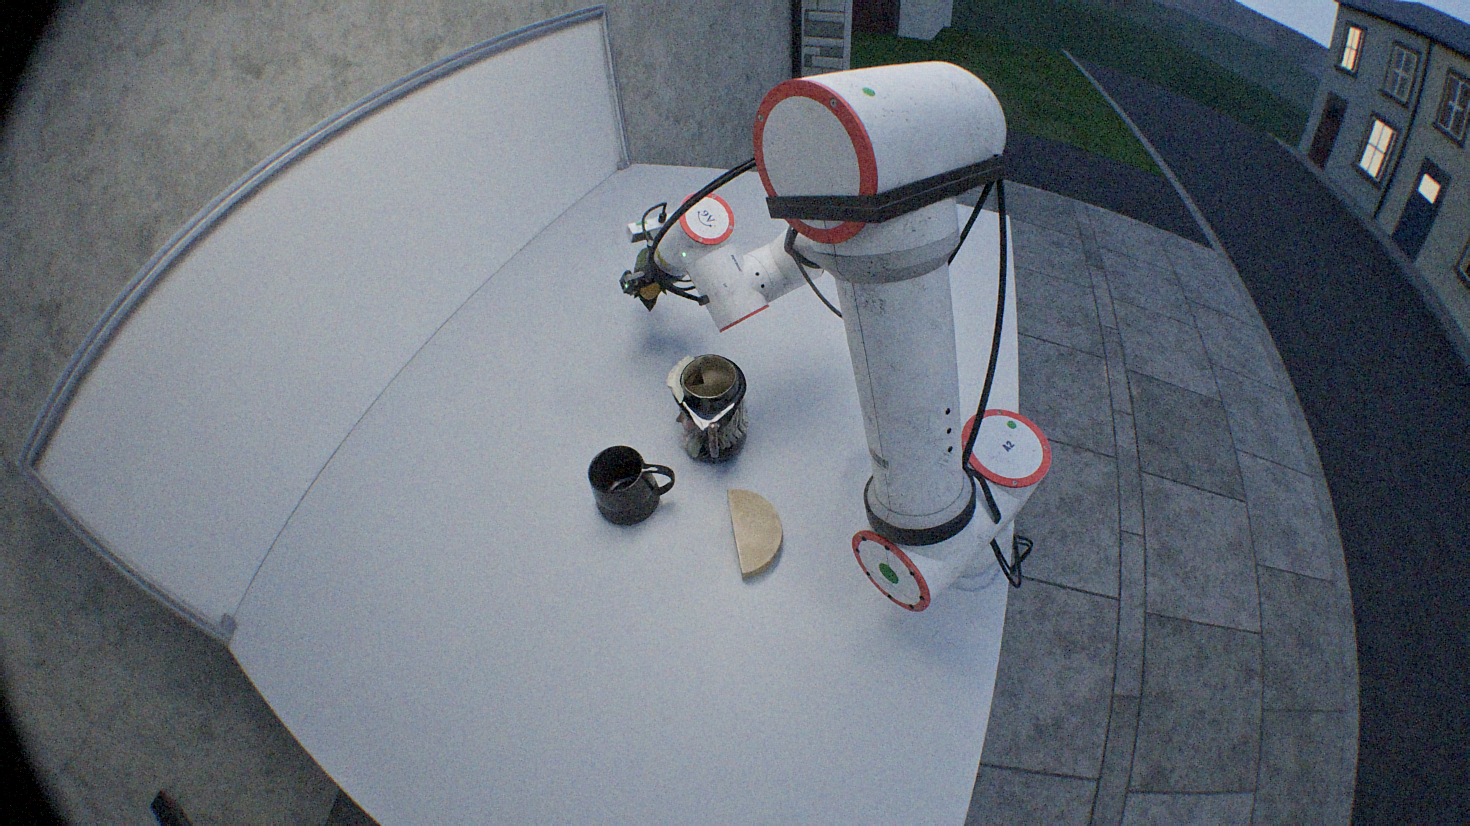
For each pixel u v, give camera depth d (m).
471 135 0.982
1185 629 1.265
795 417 0.887
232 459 0.578
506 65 0.988
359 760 0.465
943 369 0.401
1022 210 3.011
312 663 0.548
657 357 0.989
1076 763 1.055
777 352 0.992
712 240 0.656
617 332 1.041
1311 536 1.397
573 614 0.657
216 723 0.528
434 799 0.455
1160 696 1.137
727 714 0.574
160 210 0.373
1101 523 1.556
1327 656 1.045
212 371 0.514
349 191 0.722
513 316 1.094
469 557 0.706
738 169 0.396
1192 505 1.570
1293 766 0.826
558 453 0.841
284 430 0.698
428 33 0.812
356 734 0.491
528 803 0.476
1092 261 2.641
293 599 0.616
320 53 0.579
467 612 0.647
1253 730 0.973
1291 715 0.955
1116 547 1.491
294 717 0.478
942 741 0.541
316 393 0.767
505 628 0.636
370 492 0.777
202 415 0.502
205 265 0.455
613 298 1.120
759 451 0.841
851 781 0.515
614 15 1.386
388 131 0.756
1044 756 1.086
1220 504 1.559
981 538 0.535
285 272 0.633
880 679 0.601
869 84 0.278
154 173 0.330
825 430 0.868
